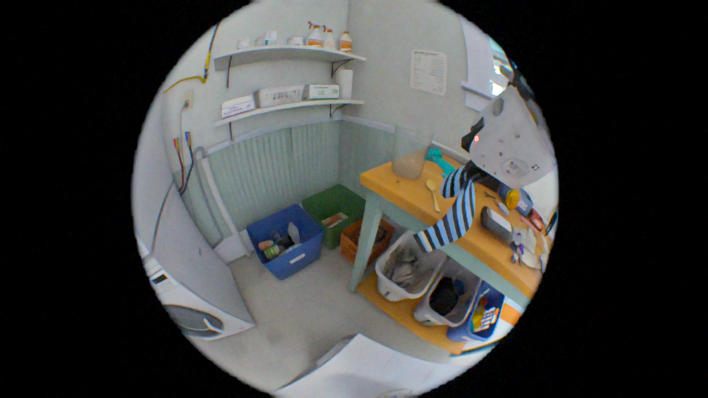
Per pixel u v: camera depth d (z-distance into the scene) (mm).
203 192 642
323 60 776
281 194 1153
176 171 465
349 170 1372
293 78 755
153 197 189
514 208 342
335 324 745
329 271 1093
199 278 367
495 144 77
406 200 361
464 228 228
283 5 265
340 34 697
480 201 370
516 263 158
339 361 164
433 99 621
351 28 654
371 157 1132
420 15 284
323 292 944
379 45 636
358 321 768
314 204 1349
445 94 551
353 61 799
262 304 781
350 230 1155
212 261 643
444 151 702
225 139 667
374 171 465
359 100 991
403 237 855
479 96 397
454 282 695
